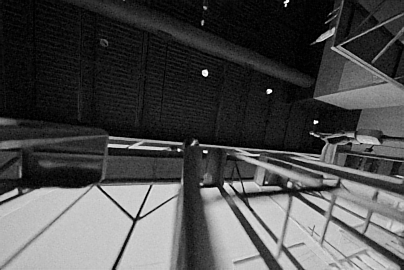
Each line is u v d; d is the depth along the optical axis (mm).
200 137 4218
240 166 1099
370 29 1034
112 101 3269
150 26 2575
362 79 3037
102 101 3222
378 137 1945
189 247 89
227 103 4394
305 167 489
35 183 435
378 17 2918
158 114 3701
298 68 4831
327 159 1114
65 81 2944
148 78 3489
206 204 116
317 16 4331
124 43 3197
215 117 4280
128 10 2338
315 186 169
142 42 2923
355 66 3197
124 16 2411
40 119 2876
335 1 3834
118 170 790
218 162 700
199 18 3649
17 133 217
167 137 3864
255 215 735
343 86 3396
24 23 2605
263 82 4714
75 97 3045
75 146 482
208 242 79
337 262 359
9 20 2534
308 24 4628
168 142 3130
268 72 3754
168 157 842
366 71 2985
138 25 2575
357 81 3124
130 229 450
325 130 5670
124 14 2380
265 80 4758
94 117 3192
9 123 377
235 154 559
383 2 981
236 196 125
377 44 1495
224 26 3919
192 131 4134
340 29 1252
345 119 5030
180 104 3878
